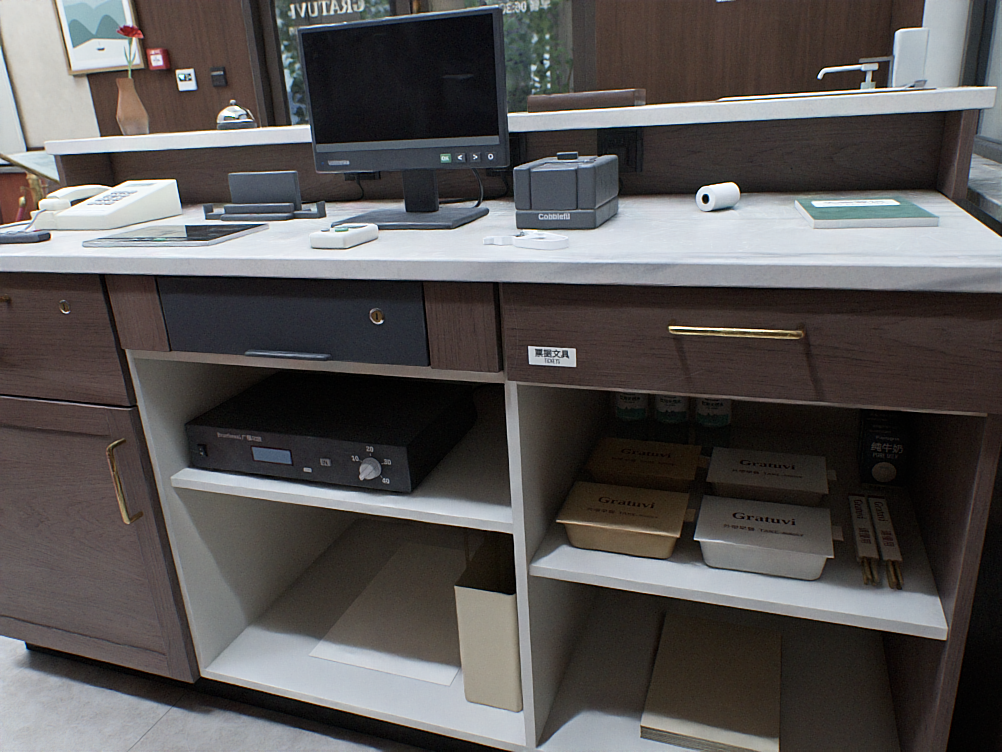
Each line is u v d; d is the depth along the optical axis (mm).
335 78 1253
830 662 1379
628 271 890
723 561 1080
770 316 863
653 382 937
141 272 1143
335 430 1260
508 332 982
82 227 1455
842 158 1334
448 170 1588
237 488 1295
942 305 800
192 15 3598
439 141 1228
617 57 3025
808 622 1485
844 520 1192
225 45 3591
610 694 1337
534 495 1135
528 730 1227
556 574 1118
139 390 1269
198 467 1374
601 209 1129
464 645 1296
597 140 1457
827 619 996
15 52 4021
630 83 3040
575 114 1327
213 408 1391
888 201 1116
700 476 1356
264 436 1275
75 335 1250
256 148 1726
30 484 1421
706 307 885
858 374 852
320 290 1058
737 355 891
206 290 1126
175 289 1146
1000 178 1338
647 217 1188
